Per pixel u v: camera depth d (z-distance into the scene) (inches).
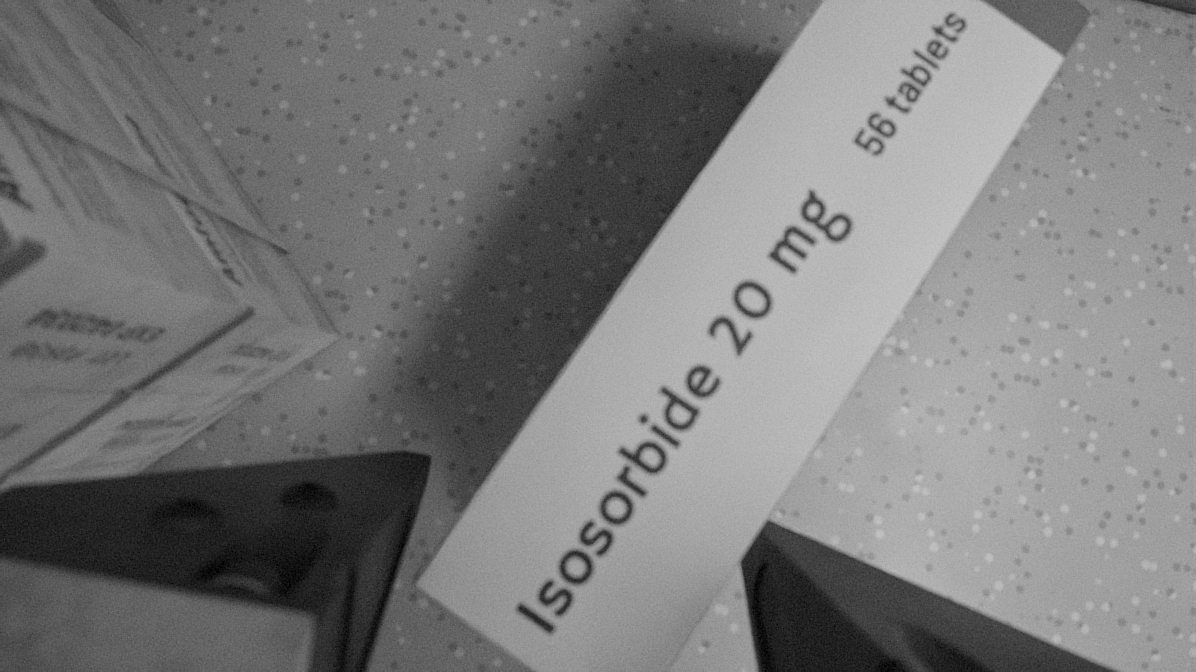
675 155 6.24
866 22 4.10
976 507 6.07
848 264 3.97
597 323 3.89
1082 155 6.39
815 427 3.88
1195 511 6.14
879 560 6.00
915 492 6.06
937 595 3.89
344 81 6.19
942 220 4.01
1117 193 6.37
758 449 3.86
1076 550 6.07
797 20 6.40
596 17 6.33
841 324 3.94
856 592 3.65
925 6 4.12
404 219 6.10
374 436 5.93
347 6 6.25
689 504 3.82
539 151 6.20
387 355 6.00
